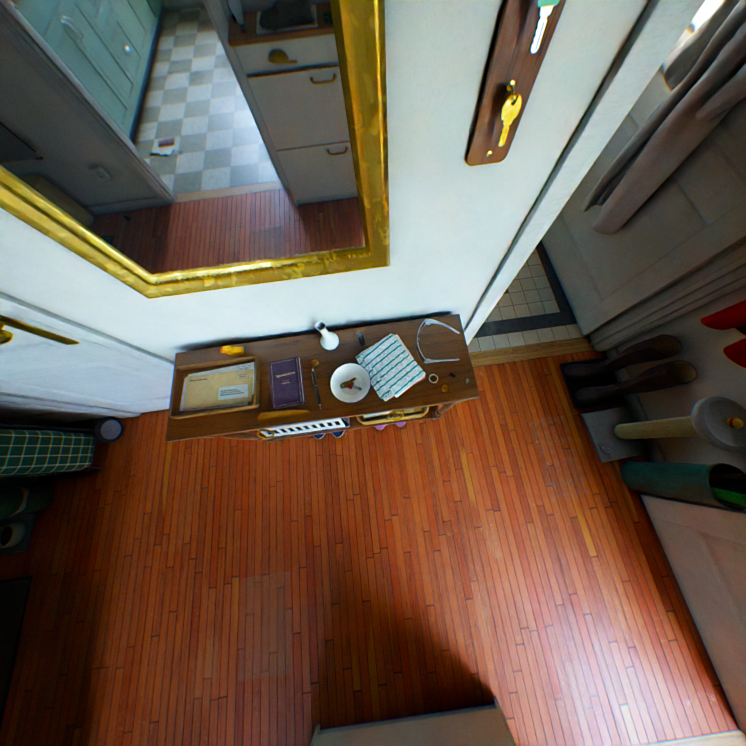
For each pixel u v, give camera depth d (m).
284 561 1.393
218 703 1.229
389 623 1.298
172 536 1.447
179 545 1.433
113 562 1.419
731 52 0.770
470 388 0.829
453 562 1.366
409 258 0.640
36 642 1.324
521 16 0.285
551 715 1.178
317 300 0.756
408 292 0.779
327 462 1.537
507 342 1.724
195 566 1.401
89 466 1.482
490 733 1.041
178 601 1.356
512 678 1.220
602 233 1.457
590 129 0.400
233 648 1.289
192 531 1.451
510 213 0.551
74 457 1.389
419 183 0.462
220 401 0.832
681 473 1.157
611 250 1.422
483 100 0.352
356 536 1.417
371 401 0.828
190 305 0.699
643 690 1.192
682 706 1.172
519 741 1.156
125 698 1.246
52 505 1.517
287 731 1.192
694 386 1.233
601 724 1.164
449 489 1.471
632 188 1.132
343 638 1.286
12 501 1.368
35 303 0.615
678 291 1.180
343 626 1.301
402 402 0.823
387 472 1.509
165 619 1.334
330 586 1.355
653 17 0.296
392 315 0.898
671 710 1.169
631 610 1.281
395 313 0.888
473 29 0.297
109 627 1.332
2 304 0.582
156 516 1.480
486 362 1.687
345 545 1.406
